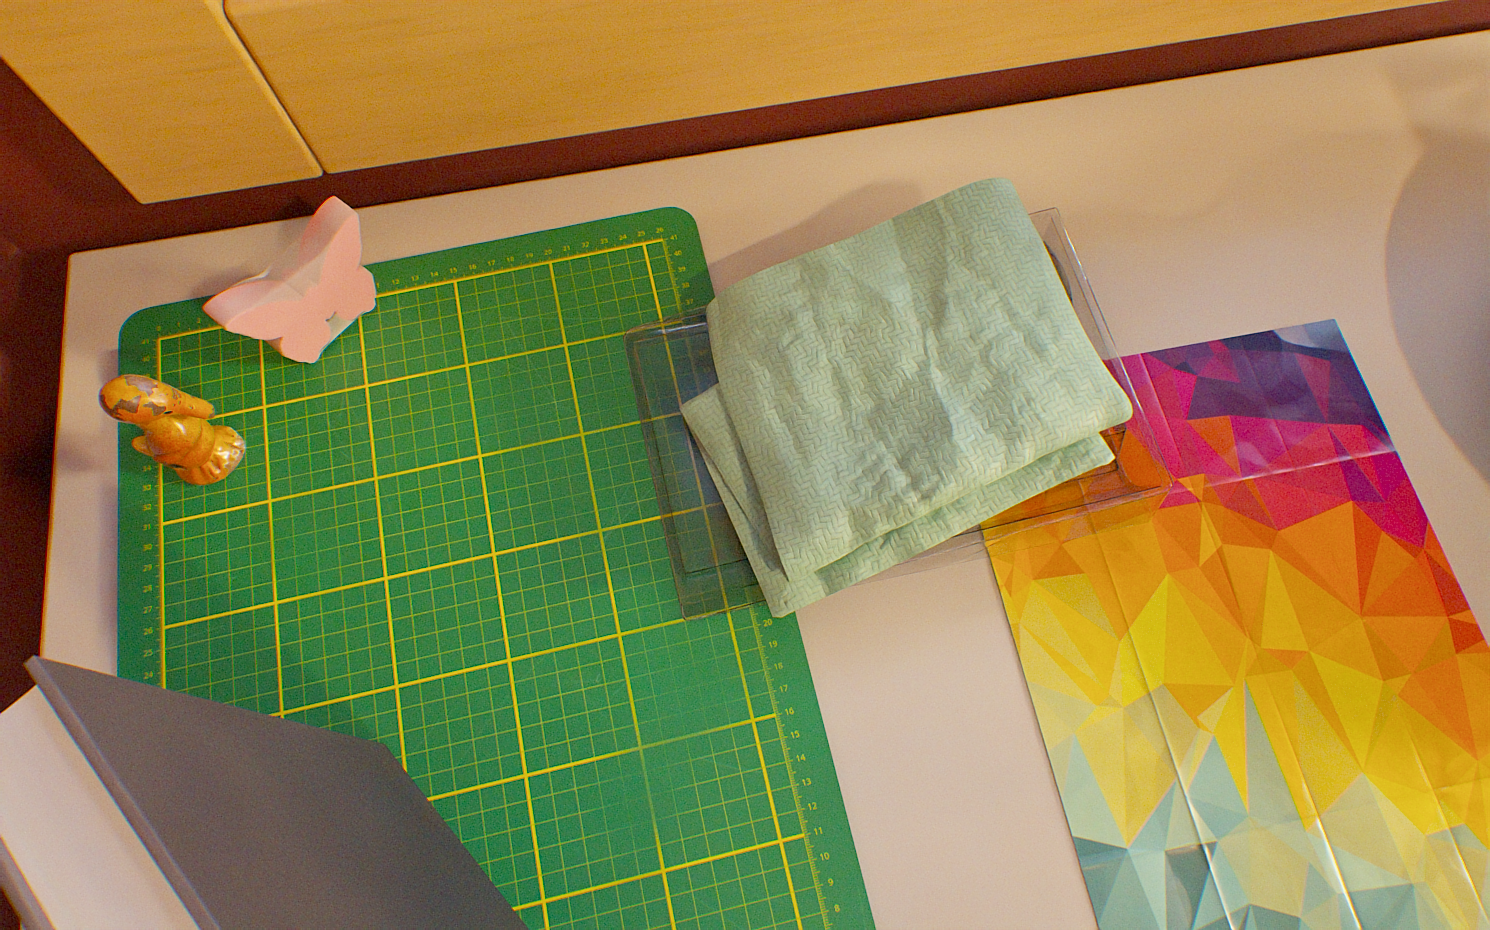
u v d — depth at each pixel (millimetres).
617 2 438
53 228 520
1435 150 538
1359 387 484
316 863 257
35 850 199
